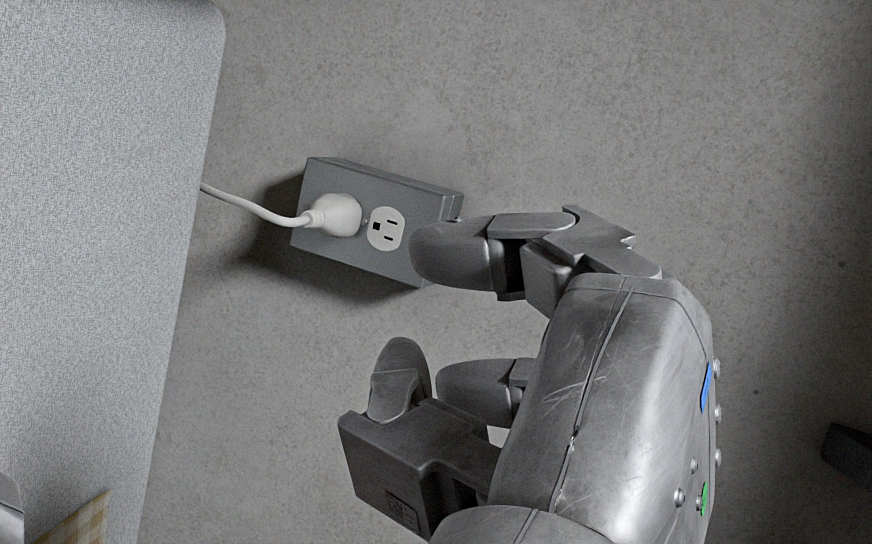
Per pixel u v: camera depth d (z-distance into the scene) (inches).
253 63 27.39
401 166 25.99
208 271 29.08
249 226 28.25
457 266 10.53
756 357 22.97
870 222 21.54
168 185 21.97
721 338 23.23
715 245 22.97
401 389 9.27
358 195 24.56
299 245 25.49
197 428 30.13
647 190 23.43
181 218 22.92
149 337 23.21
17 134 16.98
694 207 23.04
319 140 26.89
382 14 25.57
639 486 6.60
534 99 24.24
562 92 23.93
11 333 18.45
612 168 23.70
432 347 26.41
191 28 20.94
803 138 21.85
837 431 21.84
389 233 24.35
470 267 10.45
